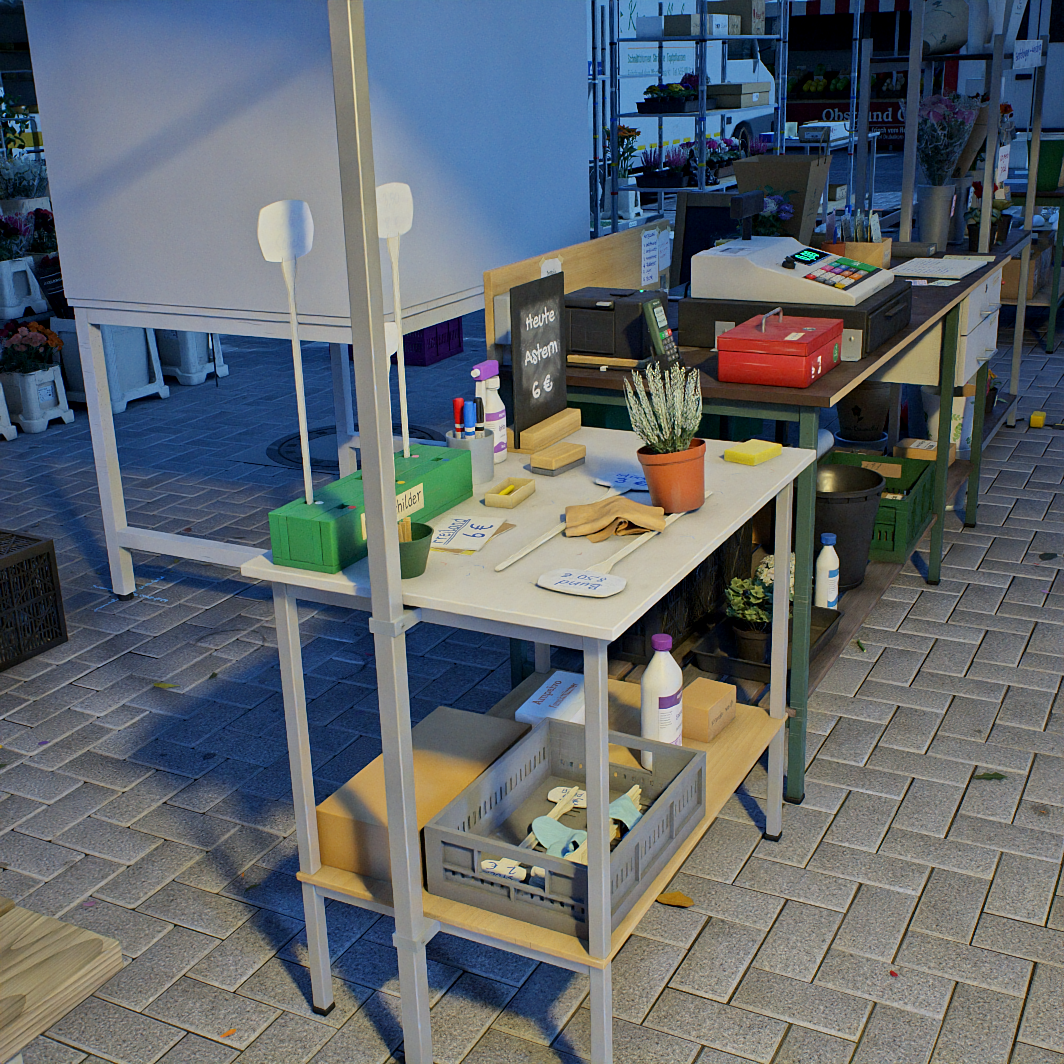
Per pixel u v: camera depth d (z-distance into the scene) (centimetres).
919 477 385.5
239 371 709.9
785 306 286.6
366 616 388.9
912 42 414.3
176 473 533.5
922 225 471.7
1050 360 677.4
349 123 164.2
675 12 1343.1
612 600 182.1
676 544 202.3
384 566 182.5
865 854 266.4
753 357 261.5
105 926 251.5
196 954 242.5
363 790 221.5
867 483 343.1
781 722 261.7
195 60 332.2
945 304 339.5
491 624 185.4
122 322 371.9
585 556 198.5
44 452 568.9
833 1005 224.5
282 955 241.7
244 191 337.3
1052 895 252.5
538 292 250.7
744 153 1590.1
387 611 184.6
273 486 514.0
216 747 316.6
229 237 343.8
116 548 400.3
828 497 325.9
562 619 176.5
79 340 381.6
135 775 305.0
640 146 1308.5
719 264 294.0
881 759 302.0
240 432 590.8
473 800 217.8
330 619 388.5
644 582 188.0
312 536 194.2
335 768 305.6
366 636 375.5
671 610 304.4
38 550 365.0
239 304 348.9
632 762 248.1
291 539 196.1
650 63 1305.1
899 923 245.1
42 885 265.5
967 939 240.2
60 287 624.4
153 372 691.1
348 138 164.9
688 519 213.0
